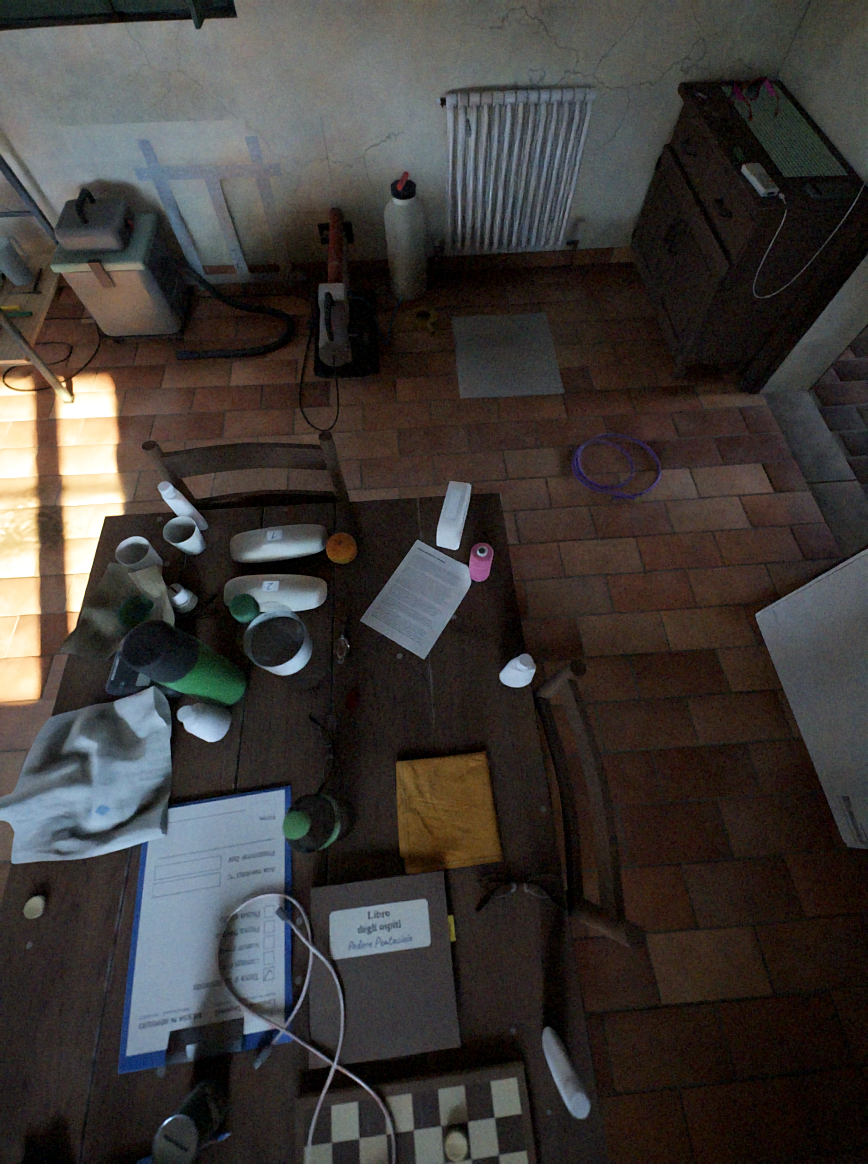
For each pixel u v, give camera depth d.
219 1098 0.619
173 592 0.892
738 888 1.376
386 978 0.675
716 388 2.212
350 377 2.248
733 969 1.298
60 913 0.721
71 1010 0.672
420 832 0.760
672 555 1.839
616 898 0.613
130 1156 0.609
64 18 1.730
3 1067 0.646
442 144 2.098
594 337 2.361
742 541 1.866
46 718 1.580
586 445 2.077
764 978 1.289
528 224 2.287
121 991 0.681
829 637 1.360
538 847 0.756
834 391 2.202
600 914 0.646
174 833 0.762
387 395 2.199
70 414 2.144
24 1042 0.657
